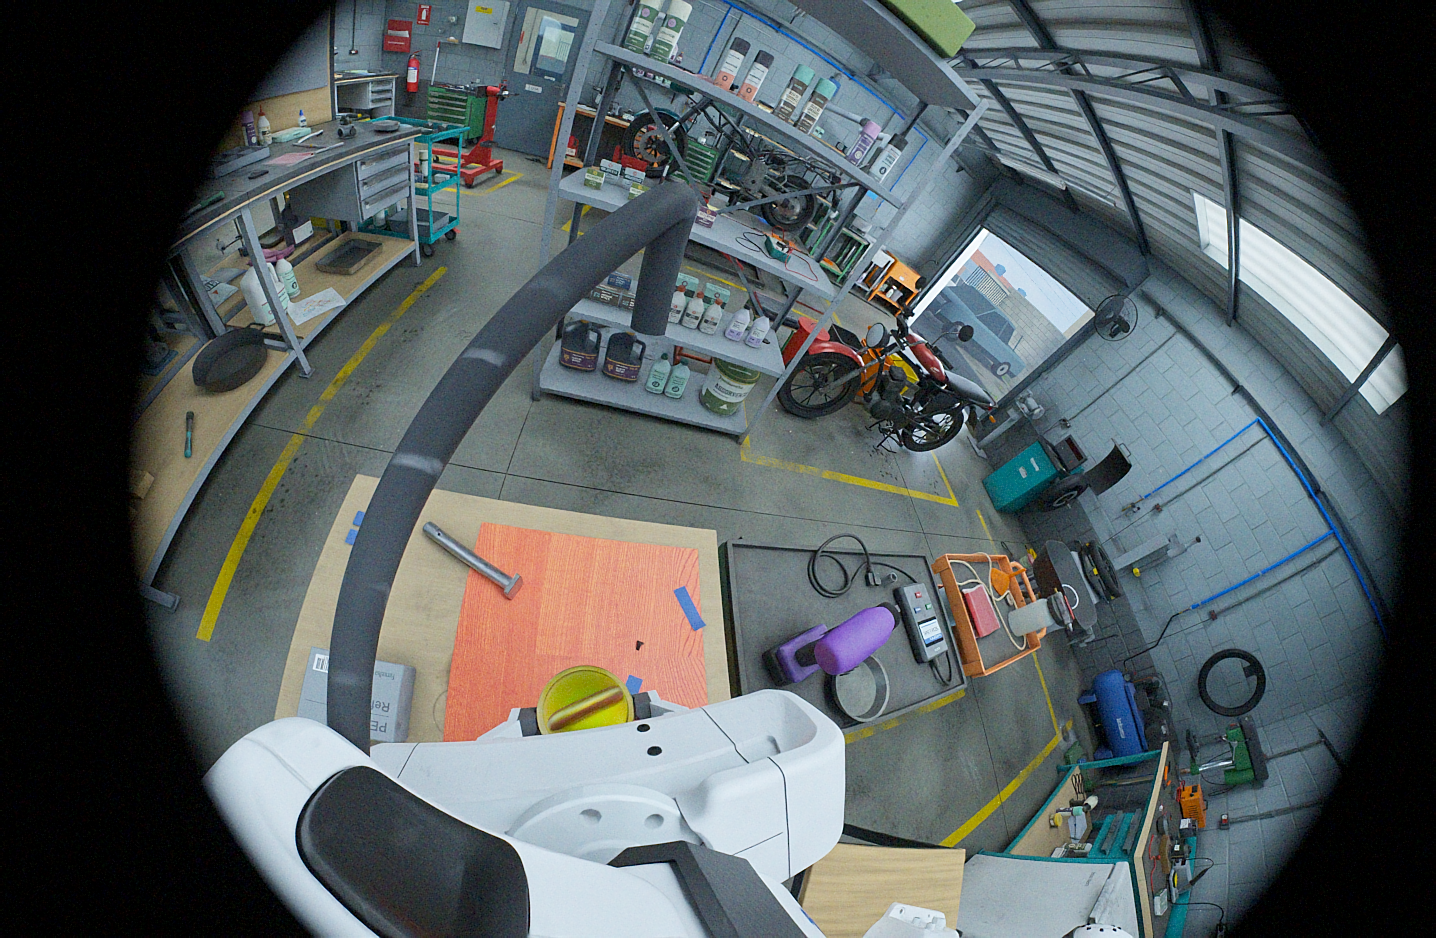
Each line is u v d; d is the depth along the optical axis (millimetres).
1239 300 1478
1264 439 1514
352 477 880
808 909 305
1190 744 1184
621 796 71
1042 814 1314
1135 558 2444
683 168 1154
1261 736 994
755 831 79
